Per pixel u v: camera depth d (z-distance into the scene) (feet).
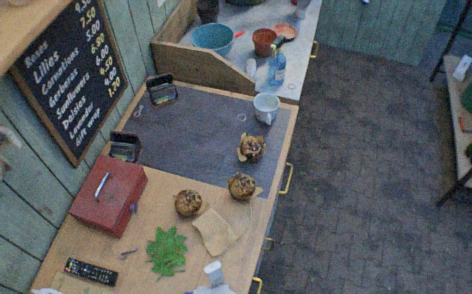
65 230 3.289
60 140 3.018
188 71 4.629
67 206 3.403
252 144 3.599
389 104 8.082
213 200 3.497
